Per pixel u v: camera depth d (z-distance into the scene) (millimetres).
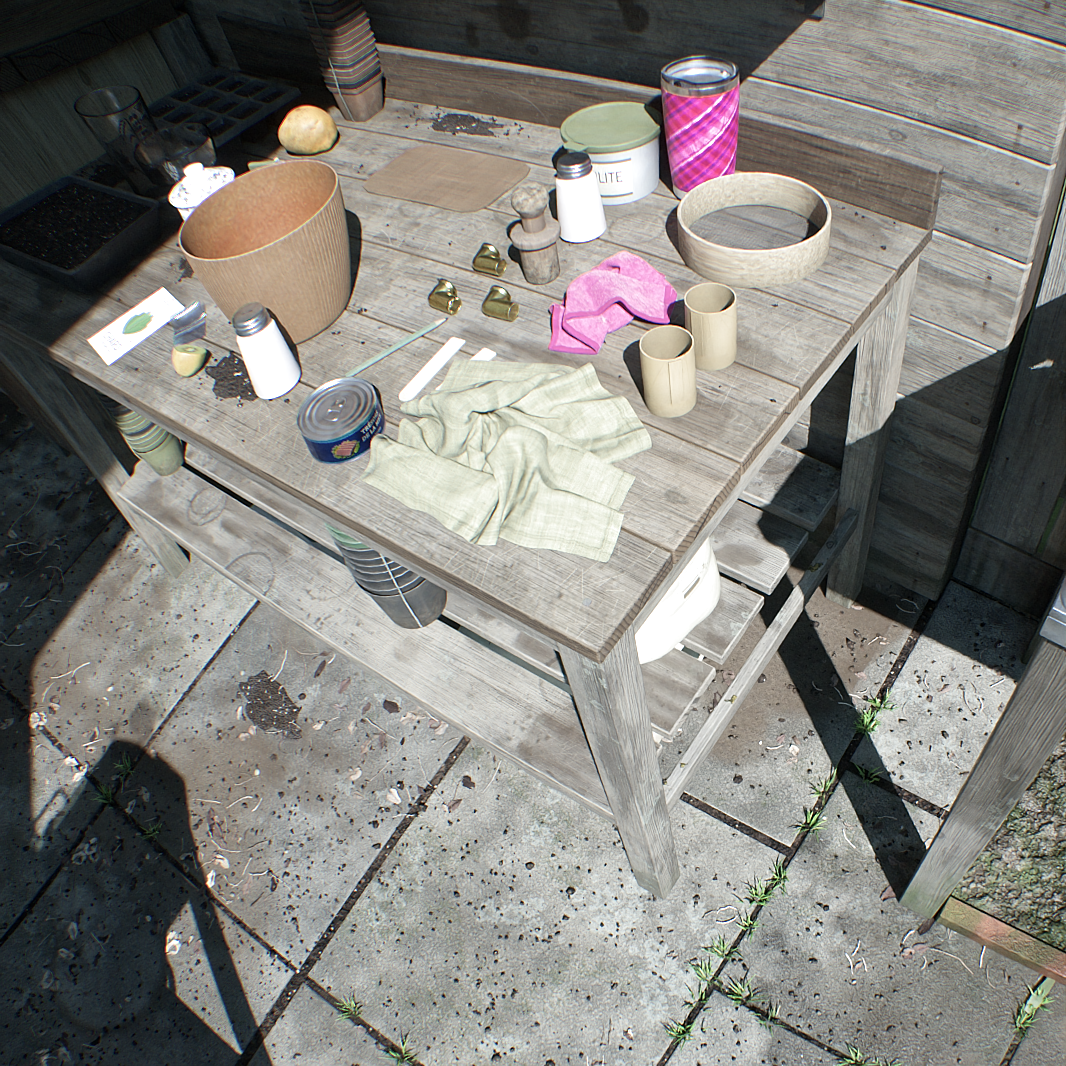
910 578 1688
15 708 1631
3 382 1689
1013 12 788
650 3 976
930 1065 1345
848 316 967
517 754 1272
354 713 1634
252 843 1509
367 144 1197
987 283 1102
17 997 1344
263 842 1508
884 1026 1378
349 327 977
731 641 1355
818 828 1531
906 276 1087
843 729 1620
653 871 1346
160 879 1466
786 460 1516
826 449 1531
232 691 1653
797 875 1497
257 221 946
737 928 1455
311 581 1412
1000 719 900
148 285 1054
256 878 1478
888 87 937
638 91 1071
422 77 1203
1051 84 833
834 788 1575
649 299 958
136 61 1343
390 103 1261
